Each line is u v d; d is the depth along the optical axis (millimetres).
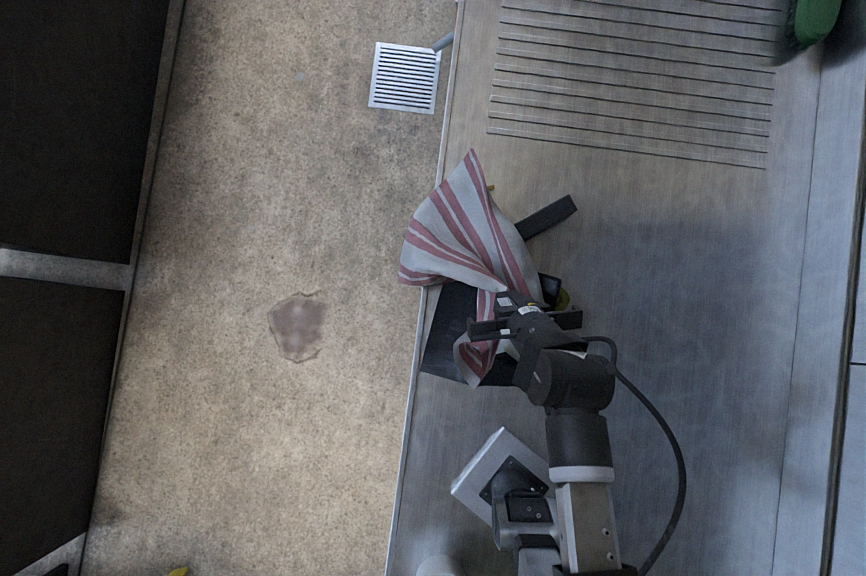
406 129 1716
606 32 806
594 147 801
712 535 777
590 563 364
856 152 713
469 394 786
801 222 796
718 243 795
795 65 807
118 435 1676
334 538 1661
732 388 786
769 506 779
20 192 1233
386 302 1693
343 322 1690
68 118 1353
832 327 717
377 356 1685
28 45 1203
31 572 1658
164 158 1713
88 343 1546
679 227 796
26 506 1382
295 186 1709
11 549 1350
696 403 785
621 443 783
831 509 687
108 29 1460
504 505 629
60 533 1532
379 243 1701
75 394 1518
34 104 1240
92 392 1594
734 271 793
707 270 793
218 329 1689
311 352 1686
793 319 790
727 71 806
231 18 1732
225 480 1669
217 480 1669
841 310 705
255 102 1720
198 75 1724
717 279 793
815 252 768
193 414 1678
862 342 676
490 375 765
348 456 1672
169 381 1683
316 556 1659
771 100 801
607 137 802
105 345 1628
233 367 1684
